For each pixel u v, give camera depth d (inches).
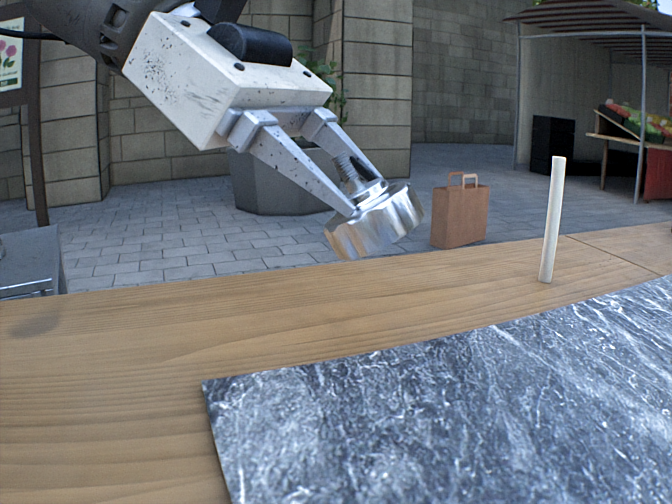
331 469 6.35
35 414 6.98
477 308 12.14
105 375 8.58
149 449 6.66
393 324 11.30
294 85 9.99
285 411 7.70
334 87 164.30
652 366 8.51
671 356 8.80
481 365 9.11
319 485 6.02
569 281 13.94
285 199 149.51
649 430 6.53
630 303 11.76
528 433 6.95
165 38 8.46
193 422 7.48
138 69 8.95
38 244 30.06
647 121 199.28
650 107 316.64
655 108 319.85
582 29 251.26
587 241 18.34
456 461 6.45
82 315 11.11
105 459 6.25
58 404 7.41
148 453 6.57
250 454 6.59
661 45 255.64
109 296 12.38
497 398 7.99
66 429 6.77
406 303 12.47
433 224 121.47
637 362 8.74
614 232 19.92
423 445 6.86
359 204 9.43
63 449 6.27
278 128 9.05
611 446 6.33
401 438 7.04
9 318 10.51
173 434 7.11
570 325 10.66
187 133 8.85
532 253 16.66
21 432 6.41
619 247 17.60
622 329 10.28
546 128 253.63
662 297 12.07
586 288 13.36
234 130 8.68
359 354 9.60
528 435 6.90
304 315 11.72
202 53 8.26
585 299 12.56
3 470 5.40
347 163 9.69
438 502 5.65
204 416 7.67
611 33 184.35
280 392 8.24
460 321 11.42
